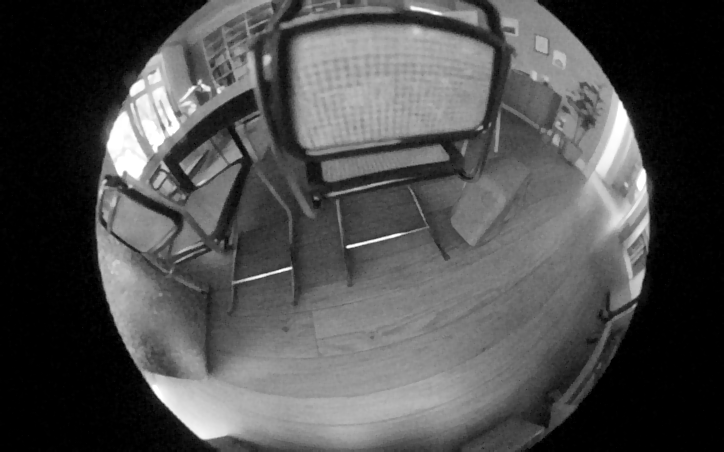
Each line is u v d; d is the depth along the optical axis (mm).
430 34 96
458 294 603
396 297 630
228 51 1091
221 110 375
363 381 441
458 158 385
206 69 1215
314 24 71
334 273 710
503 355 405
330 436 261
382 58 126
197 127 361
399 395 394
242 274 724
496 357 410
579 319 315
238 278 710
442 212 844
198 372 270
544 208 786
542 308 464
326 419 324
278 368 459
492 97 182
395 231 805
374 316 594
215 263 769
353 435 272
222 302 625
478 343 469
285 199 1010
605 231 511
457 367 429
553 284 509
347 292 658
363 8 62
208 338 484
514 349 404
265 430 211
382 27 89
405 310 596
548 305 460
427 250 733
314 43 97
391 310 602
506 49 95
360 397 398
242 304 627
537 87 1026
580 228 633
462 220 679
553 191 867
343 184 357
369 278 686
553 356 284
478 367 407
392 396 394
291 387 410
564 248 597
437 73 492
